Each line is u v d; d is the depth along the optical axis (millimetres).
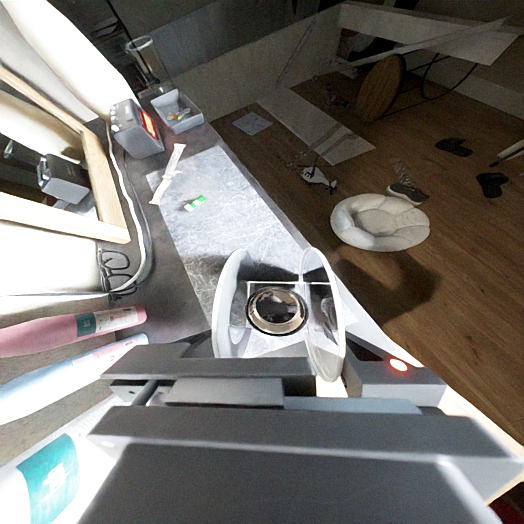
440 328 803
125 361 62
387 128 1259
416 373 61
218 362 56
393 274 918
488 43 822
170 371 54
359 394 64
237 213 265
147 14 1652
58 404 167
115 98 349
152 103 399
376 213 898
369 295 904
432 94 1292
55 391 128
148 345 70
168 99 405
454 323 800
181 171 316
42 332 133
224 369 53
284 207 1186
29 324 131
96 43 1709
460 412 277
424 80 1355
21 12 244
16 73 405
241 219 260
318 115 1405
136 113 312
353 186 1145
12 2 238
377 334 181
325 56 1492
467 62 1153
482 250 881
